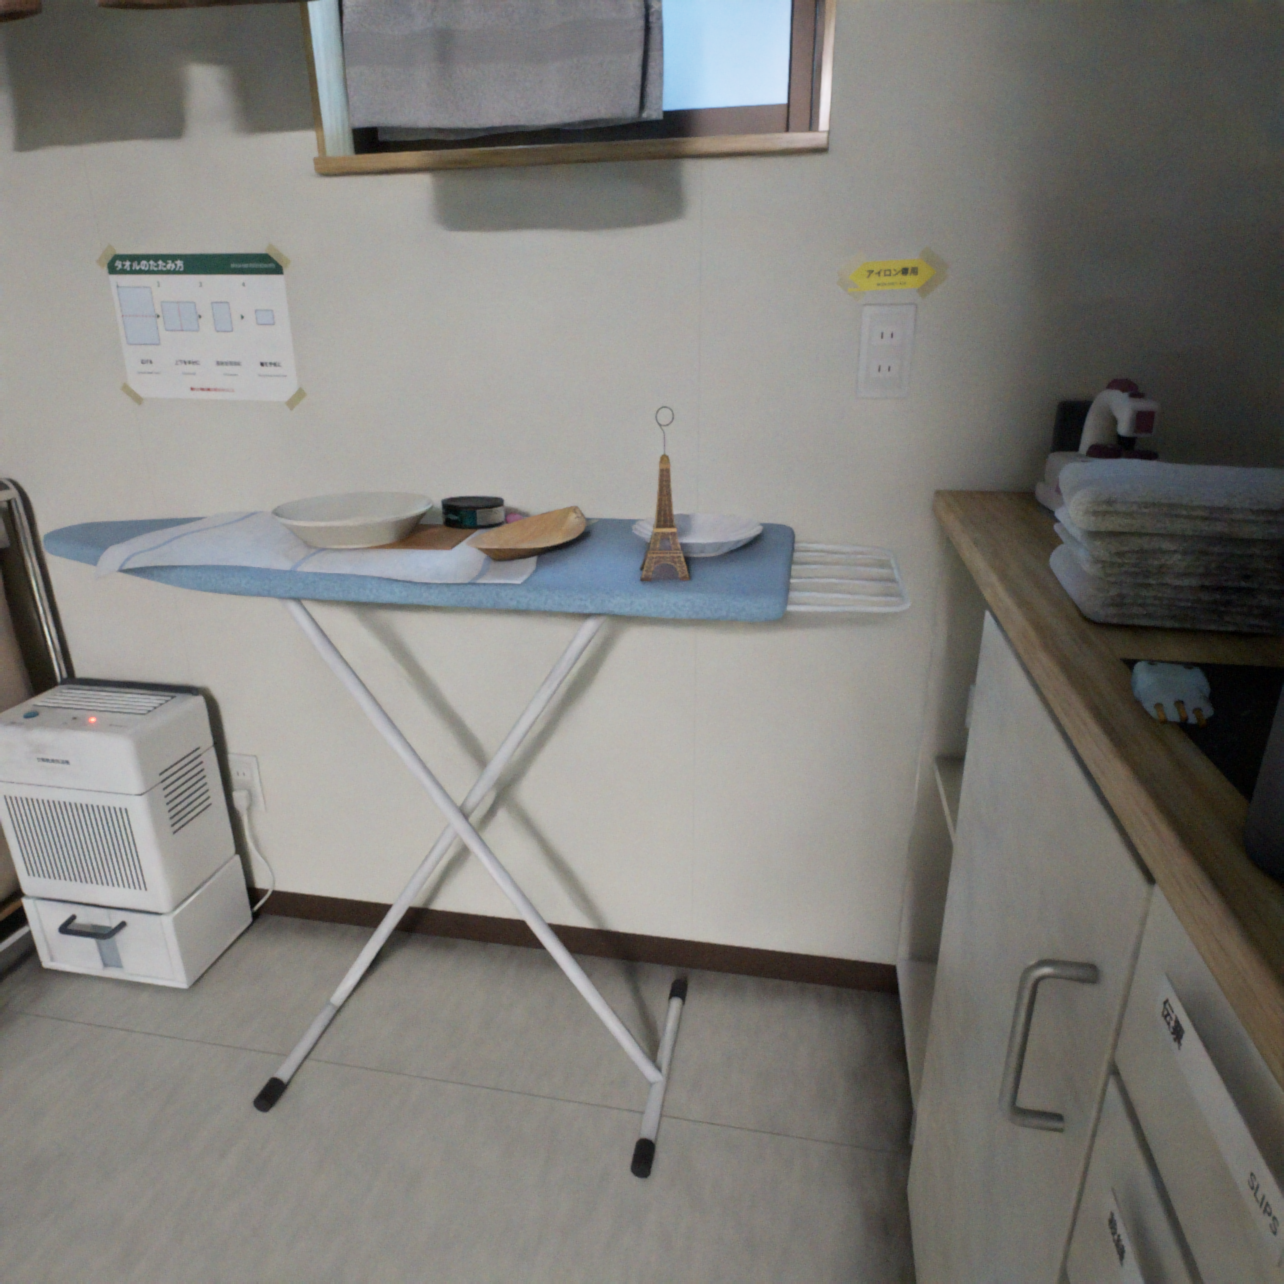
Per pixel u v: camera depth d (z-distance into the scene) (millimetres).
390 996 1512
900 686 1313
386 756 1542
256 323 1309
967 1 1010
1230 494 605
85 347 1380
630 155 1115
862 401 1183
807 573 1280
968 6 1011
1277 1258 274
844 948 1495
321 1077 1350
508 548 967
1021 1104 597
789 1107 1289
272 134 1212
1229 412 1103
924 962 1437
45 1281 1064
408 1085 1334
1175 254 1056
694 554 1018
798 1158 1210
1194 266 1056
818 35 1114
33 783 1416
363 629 1460
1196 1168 348
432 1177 1189
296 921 1707
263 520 1239
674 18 1151
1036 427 1152
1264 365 1078
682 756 1426
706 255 1158
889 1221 1124
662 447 1257
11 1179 1193
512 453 1304
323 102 1187
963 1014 803
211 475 1415
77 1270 1076
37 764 1399
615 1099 1306
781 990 1516
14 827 1459
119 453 1434
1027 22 1006
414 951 1621
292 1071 1342
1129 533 641
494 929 1626
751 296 1165
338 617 1462
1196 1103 351
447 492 1346
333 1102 1306
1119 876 444
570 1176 1188
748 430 1226
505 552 975
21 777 1417
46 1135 1258
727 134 1180
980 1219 693
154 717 1422
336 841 1631
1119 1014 438
